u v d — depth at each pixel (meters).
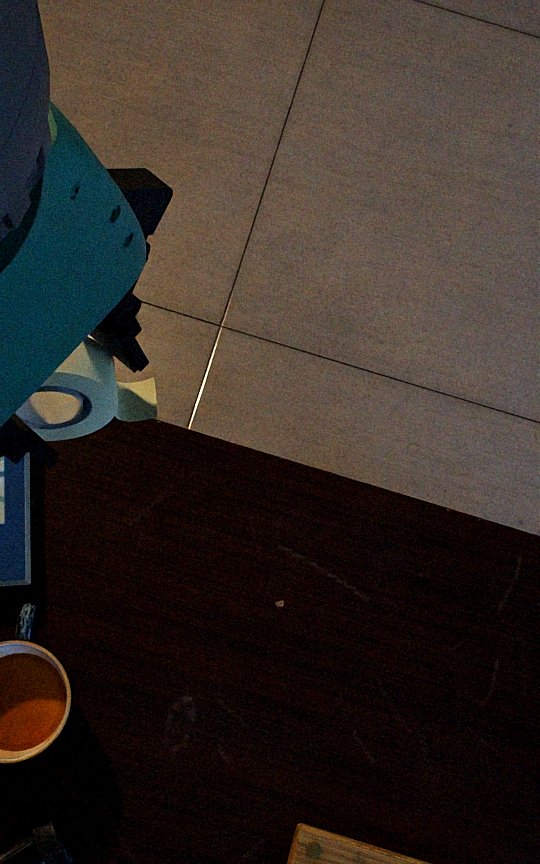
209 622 0.653
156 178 0.366
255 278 1.512
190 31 1.604
